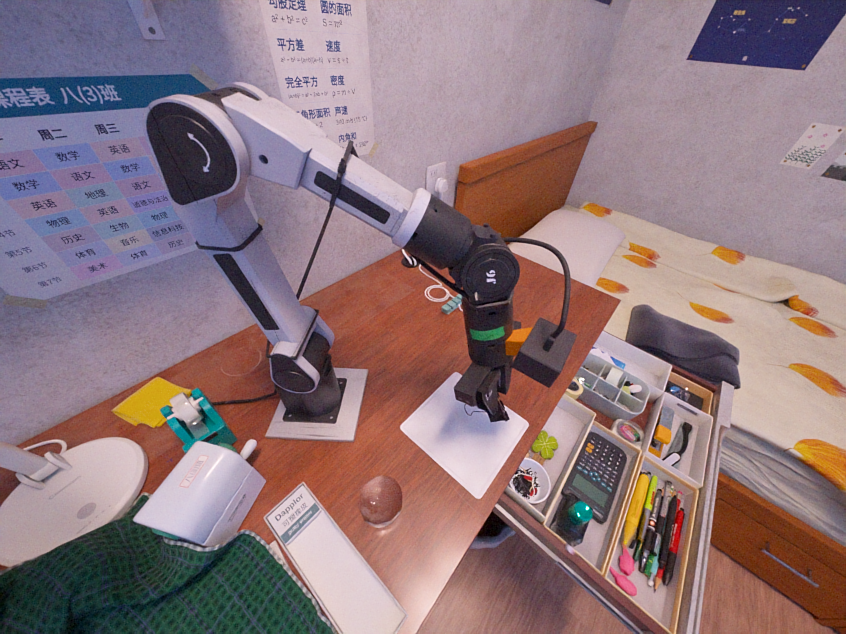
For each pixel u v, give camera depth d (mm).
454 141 890
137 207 434
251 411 513
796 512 817
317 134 247
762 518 866
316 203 648
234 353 600
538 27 925
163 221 464
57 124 347
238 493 377
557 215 1382
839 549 779
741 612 926
